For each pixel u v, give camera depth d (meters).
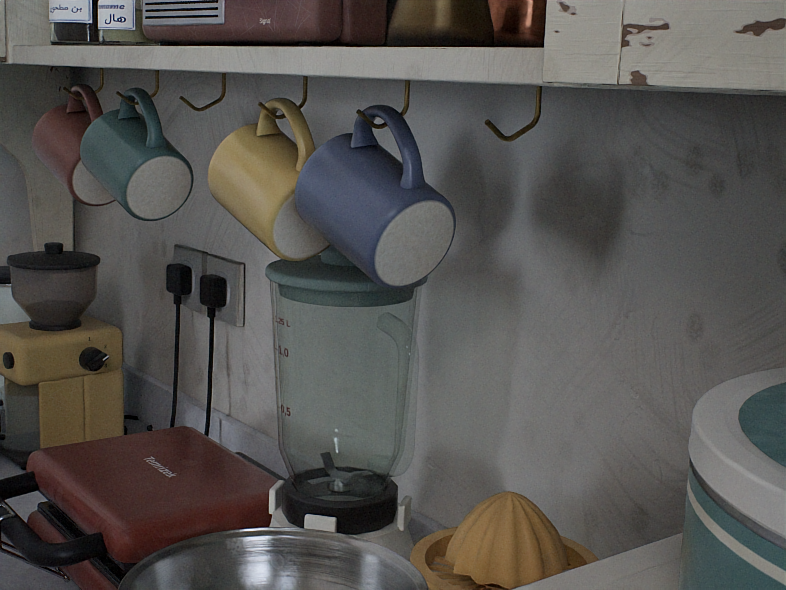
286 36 0.869
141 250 1.691
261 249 1.417
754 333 0.857
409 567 0.662
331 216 0.789
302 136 0.866
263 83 1.378
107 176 1.081
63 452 1.214
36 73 1.747
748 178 0.849
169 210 1.105
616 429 0.976
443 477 1.170
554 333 1.025
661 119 0.908
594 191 0.972
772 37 0.463
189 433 1.293
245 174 0.884
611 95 0.947
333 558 0.699
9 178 1.806
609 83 0.533
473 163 1.091
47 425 1.486
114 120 1.105
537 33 0.813
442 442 1.166
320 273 0.934
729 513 0.426
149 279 1.678
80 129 1.182
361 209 0.768
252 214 0.876
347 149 0.803
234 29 0.913
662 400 0.933
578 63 0.547
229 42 0.952
